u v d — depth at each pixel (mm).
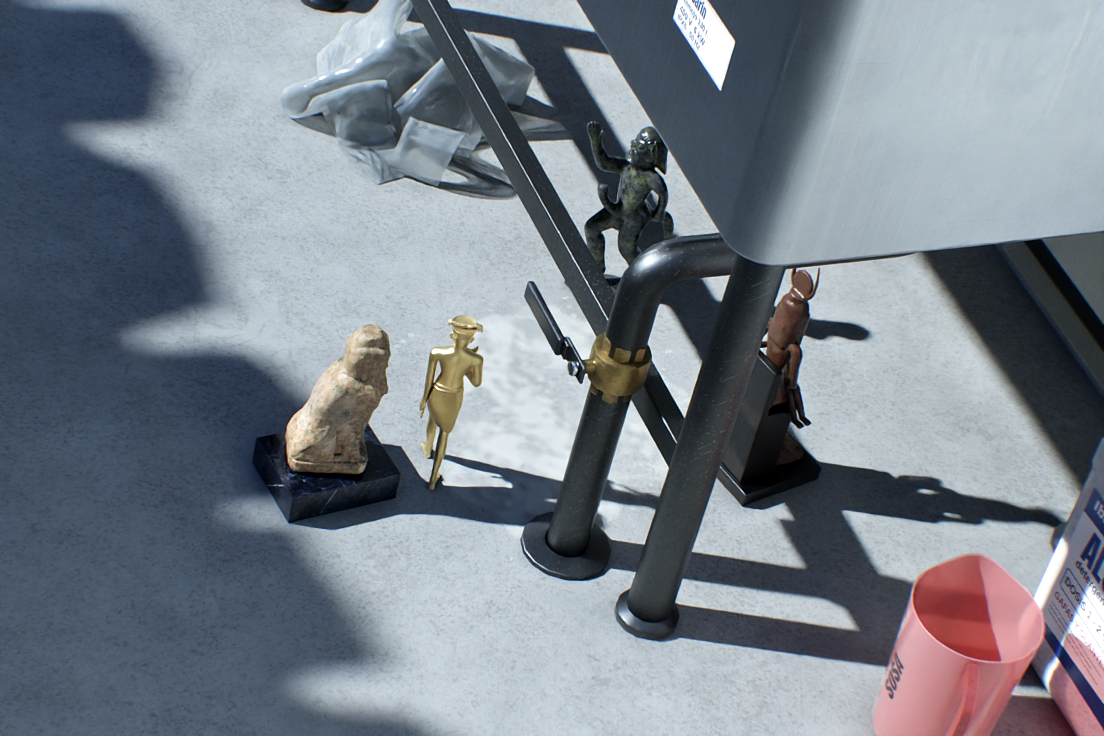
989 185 2153
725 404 2270
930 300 2861
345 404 2417
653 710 2383
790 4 2007
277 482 2462
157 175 2769
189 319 2626
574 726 2353
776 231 2108
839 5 1974
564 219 2534
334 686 2334
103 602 2352
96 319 2602
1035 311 2882
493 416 2610
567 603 2455
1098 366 2556
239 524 2448
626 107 3001
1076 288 2606
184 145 2811
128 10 2957
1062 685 2454
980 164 2133
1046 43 2067
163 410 2532
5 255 2642
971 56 2048
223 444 2515
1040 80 2092
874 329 2810
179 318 2625
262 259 2708
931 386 2763
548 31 3075
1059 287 2602
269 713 2299
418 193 2827
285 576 2413
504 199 2847
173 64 2904
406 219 2794
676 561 2390
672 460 2336
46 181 2731
